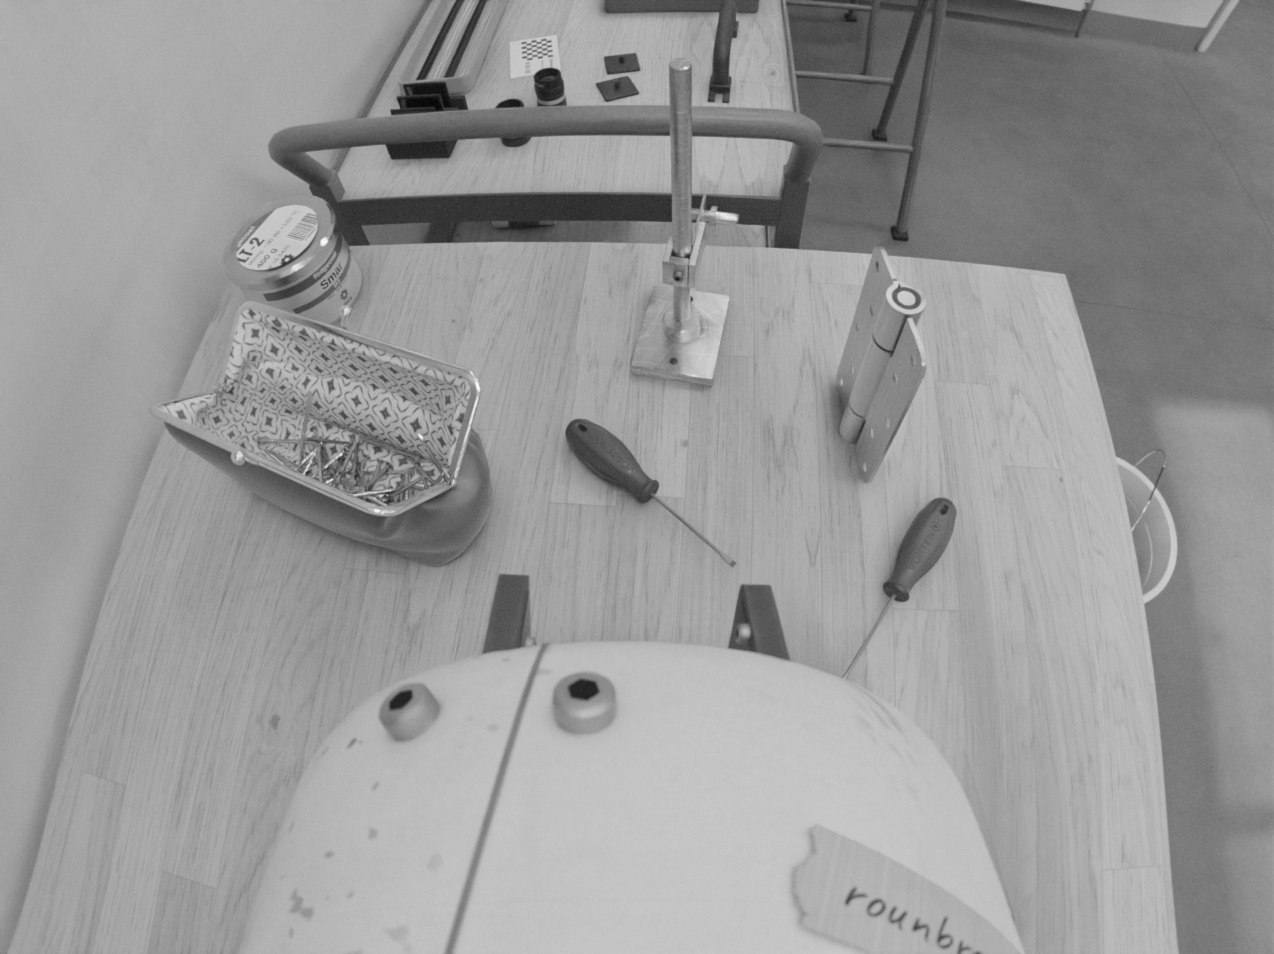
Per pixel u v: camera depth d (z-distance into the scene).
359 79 0.849
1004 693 0.406
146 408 0.546
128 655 0.456
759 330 0.542
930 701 0.409
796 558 0.458
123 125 0.468
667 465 0.495
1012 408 0.497
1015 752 0.389
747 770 0.054
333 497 0.363
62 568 0.455
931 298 0.547
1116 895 0.341
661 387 0.524
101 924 0.368
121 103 0.460
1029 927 0.341
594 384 0.530
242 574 0.479
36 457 0.426
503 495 0.493
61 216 0.424
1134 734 0.384
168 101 0.514
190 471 0.523
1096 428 0.484
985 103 2.010
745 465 0.491
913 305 0.370
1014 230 1.743
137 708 0.437
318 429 0.528
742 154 0.697
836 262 0.569
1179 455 1.411
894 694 0.413
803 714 0.061
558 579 0.463
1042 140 1.920
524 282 0.581
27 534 0.420
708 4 0.828
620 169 0.697
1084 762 0.381
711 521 0.474
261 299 0.530
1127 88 2.062
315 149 0.580
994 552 0.448
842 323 0.540
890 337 0.388
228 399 0.482
